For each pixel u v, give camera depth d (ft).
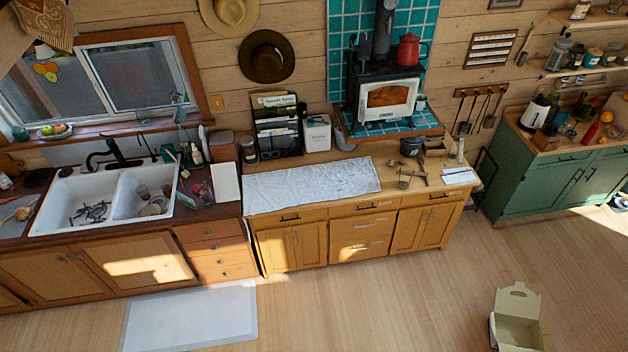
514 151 8.677
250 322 8.328
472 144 9.587
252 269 8.689
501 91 8.169
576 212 10.272
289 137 7.726
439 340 7.959
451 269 9.155
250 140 7.570
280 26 6.417
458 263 9.266
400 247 8.979
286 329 8.229
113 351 7.969
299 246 8.128
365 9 6.319
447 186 7.328
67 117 7.522
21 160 7.535
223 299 8.734
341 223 7.724
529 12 6.987
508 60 7.764
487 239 9.740
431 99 8.221
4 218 6.886
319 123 7.709
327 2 6.120
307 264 8.822
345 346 7.935
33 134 7.408
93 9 5.696
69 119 7.529
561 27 7.351
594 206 10.401
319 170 7.712
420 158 7.872
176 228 7.056
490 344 7.815
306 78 7.290
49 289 7.971
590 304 8.394
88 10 5.693
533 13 7.016
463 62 7.613
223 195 7.016
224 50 6.576
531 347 7.759
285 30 6.486
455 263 9.269
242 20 6.063
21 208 6.780
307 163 7.901
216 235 7.439
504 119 8.892
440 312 8.396
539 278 8.902
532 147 7.981
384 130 7.063
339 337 8.073
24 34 4.874
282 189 7.373
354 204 7.299
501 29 7.171
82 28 5.877
